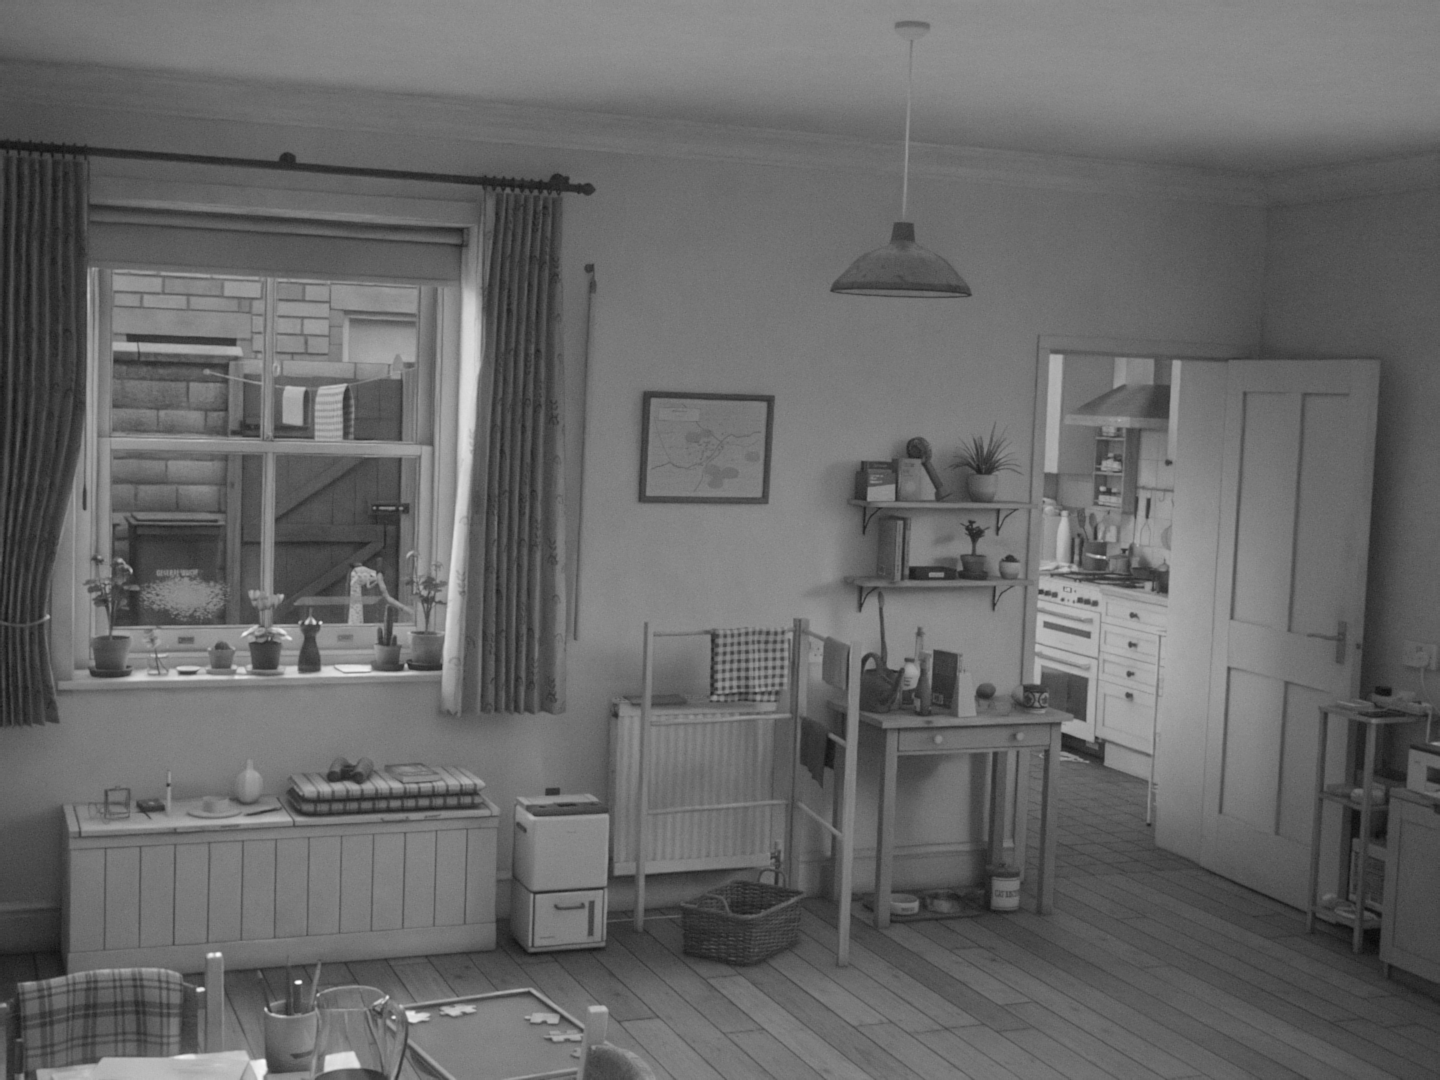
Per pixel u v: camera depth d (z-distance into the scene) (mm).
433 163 6164
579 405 6416
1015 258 6982
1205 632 7559
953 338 6916
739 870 6760
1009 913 6747
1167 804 7789
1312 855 6613
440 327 6423
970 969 6077
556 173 6318
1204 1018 5677
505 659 6331
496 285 6119
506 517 6216
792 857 6588
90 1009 3184
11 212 5561
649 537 6549
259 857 5791
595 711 6530
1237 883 7296
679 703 6498
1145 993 5897
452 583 6217
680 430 6541
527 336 6215
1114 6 4257
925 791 7034
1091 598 9578
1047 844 6723
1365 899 6588
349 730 6221
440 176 6048
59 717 5793
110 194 5794
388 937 5957
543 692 6375
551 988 5733
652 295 6478
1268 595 7134
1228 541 7351
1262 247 7379
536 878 6021
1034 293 7024
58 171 5591
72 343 5682
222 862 5752
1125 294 7169
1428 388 6565
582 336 6399
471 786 6030
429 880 5995
